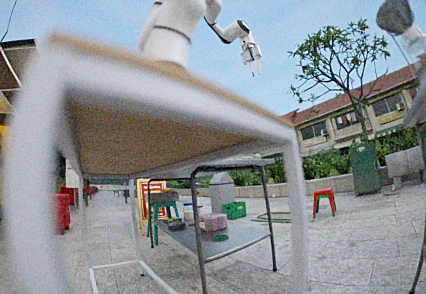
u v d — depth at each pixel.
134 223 0.953
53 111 0.061
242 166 0.937
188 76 0.135
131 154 0.389
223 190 3.020
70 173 3.009
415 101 0.186
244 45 0.854
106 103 0.100
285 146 0.295
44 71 0.056
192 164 0.505
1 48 0.514
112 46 0.090
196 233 0.669
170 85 0.121
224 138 0.322
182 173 1.114
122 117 0.180
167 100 0.116
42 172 0.051
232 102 0.176
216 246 0.786
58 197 1.432
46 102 0.057
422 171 1.176
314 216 1.773
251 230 0.997
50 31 0.057
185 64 0.336
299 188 0.265
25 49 0.760
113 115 0.171
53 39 0.060
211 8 0.637
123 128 0.214
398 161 1.560
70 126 0.145
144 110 0.120
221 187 3.013
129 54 0.099
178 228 1.178
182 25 0.324
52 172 0.067
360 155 2.138
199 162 0.480
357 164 2.174
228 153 0.401
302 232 0.245
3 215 0.993
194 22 0.343
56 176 4.007
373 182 1.883
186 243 0.858
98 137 0.236
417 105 0.180
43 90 0.056
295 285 0.226
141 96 0.102
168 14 0.307
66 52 0.067
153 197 1.714
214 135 0.295
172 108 0.123
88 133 0.212
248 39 0.834
